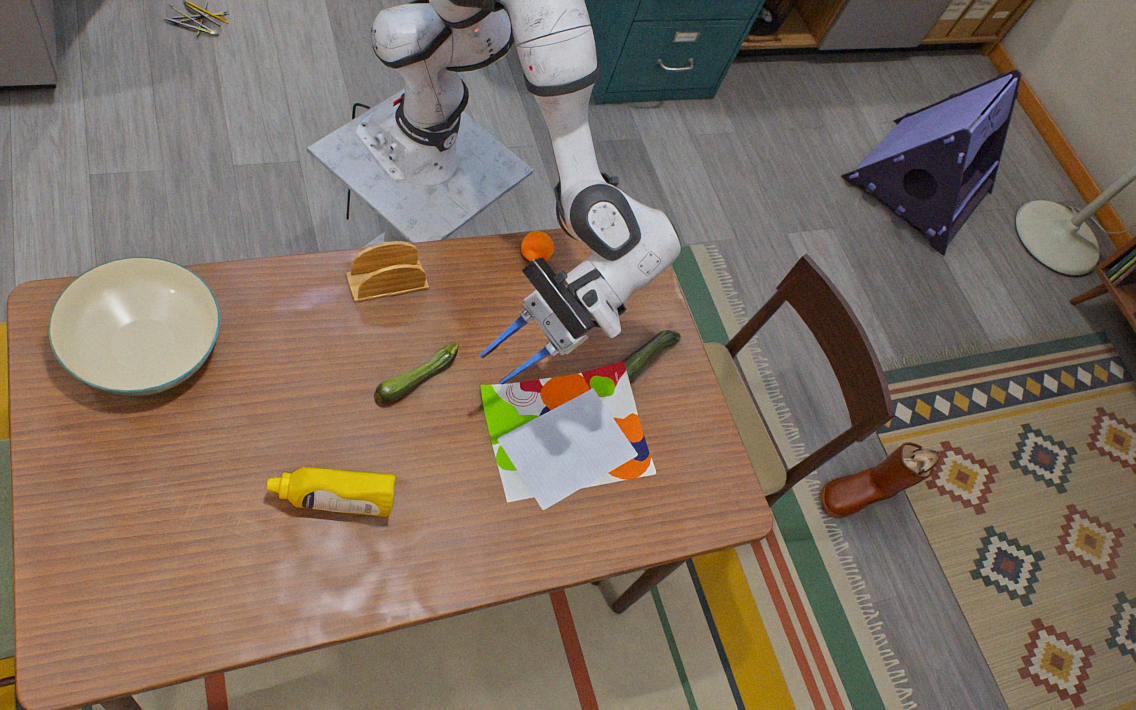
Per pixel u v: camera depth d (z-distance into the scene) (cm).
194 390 145.6
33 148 247.2
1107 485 276.7
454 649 207.4
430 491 146.5
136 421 140.9
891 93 348.5
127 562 130.5
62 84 259.9
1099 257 329.4
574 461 155.1
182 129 262.0
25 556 127.7
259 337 152.9
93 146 252.0
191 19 281.0
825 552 242.4
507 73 304.7
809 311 189.9
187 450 140.5
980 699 232.3
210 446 141.7
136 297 148.7
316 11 298.1
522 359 163.0
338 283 161.8
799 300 191.2
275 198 257.7
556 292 122.0
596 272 130.2
